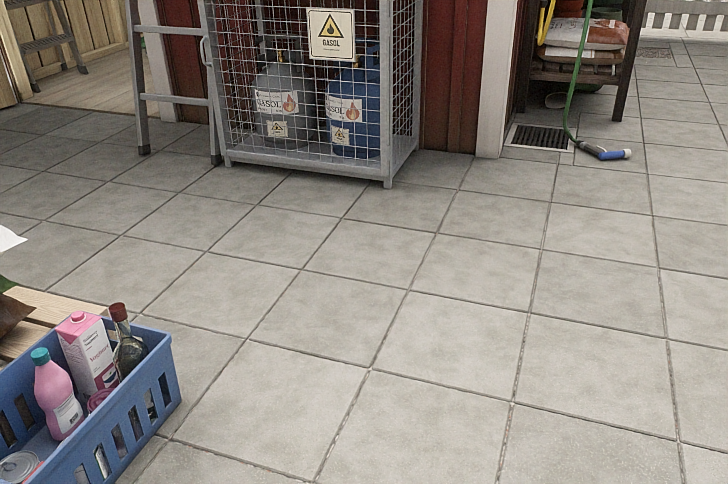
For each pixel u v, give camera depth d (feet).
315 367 4.863
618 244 6.377
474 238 6.565
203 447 4.197
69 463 3.505
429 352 4.984
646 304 5.469
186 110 10.045
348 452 4.126
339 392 4.617
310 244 6.527
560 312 5.399
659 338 5.061
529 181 7.758
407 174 8.040
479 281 5.847
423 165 8.283
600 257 6.167
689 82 11.293
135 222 7.062
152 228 6.929
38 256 6.455
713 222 6.728
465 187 7.651
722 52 13.139
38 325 5.314
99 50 14.084
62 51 13.062
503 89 7.896
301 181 7.926
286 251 6.414
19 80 11.117
